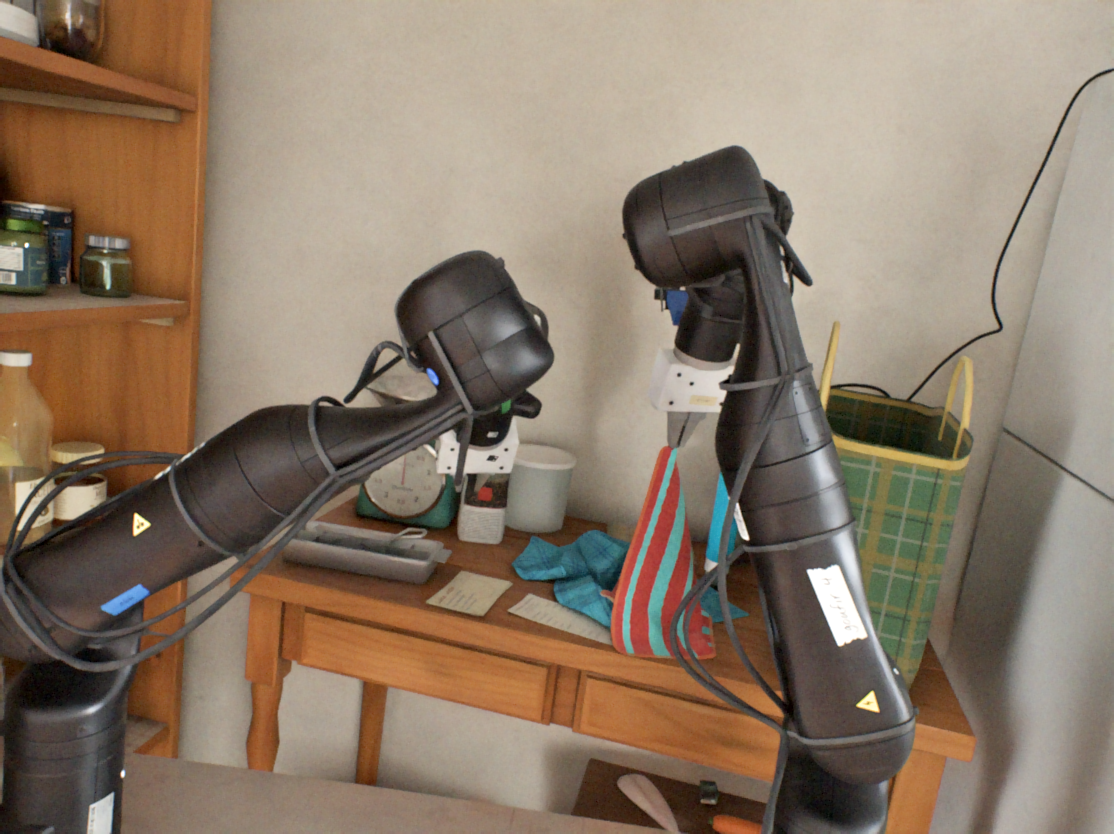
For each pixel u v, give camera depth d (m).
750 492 0.671
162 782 0.951
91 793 0.754
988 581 1.292
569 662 1.083
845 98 1.376
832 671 0.671
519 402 1.100
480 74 1.496
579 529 1.512
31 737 0.723
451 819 0.950
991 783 1.149
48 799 0.736
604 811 1.465
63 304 1.139
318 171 1.592
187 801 0.927
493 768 1.728
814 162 1.402
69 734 0.729
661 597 1.146
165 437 1.388
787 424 0.653
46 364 1.413
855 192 1.396
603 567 1.259
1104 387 1.013
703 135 1.432
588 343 1.536
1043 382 1.211
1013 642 1.154
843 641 0.667
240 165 1.624
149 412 1.386
